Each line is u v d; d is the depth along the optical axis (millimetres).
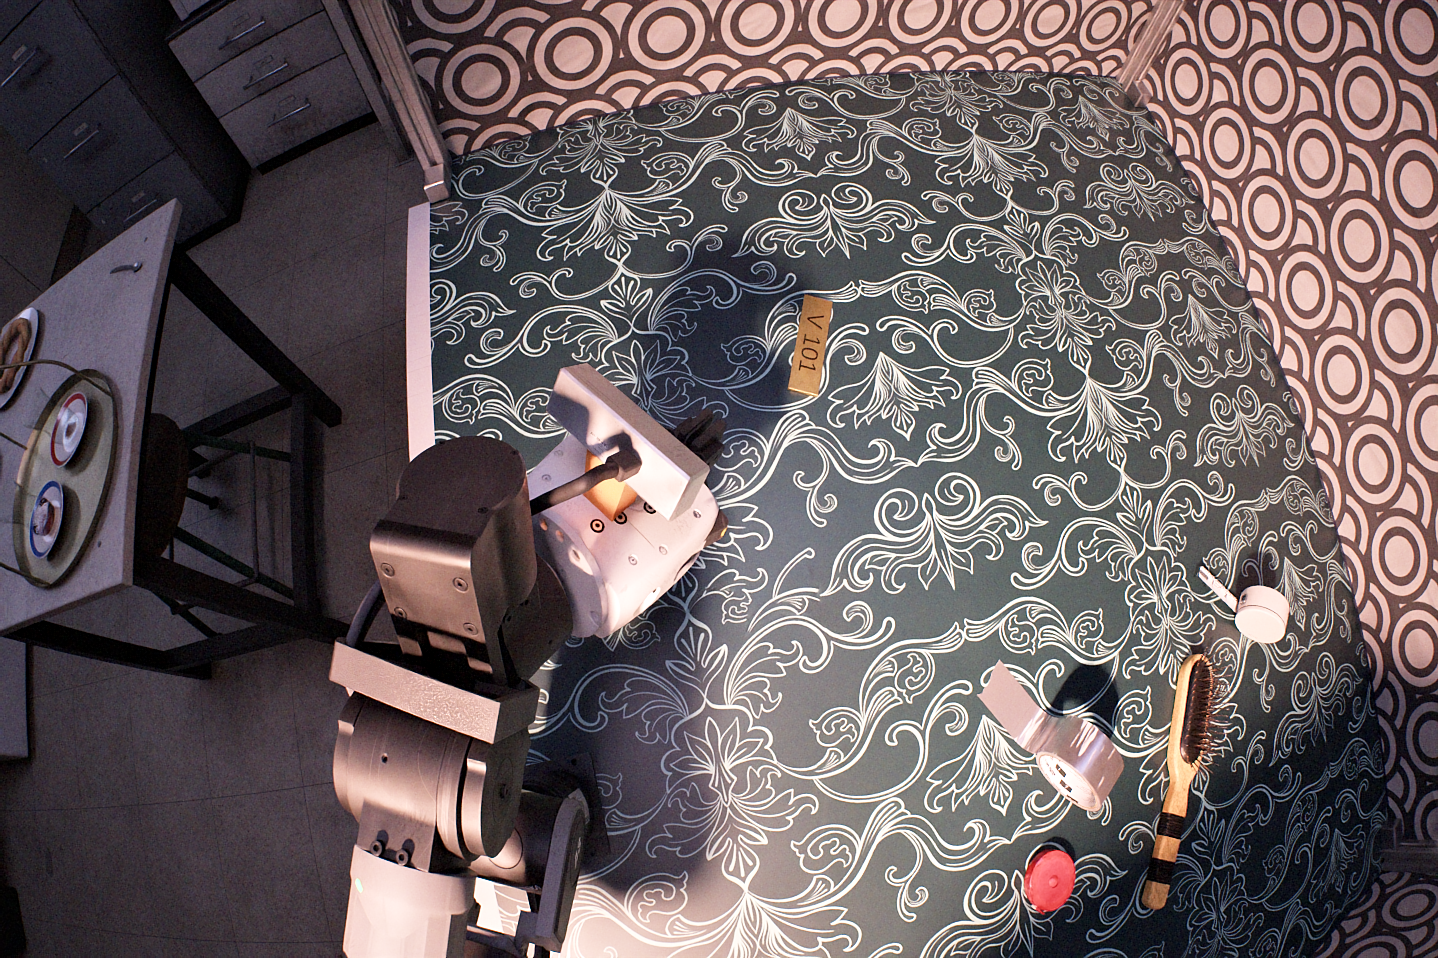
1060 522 551
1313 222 495
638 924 458
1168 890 446
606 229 642
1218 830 458
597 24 576
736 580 539
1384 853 414
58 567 564
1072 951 437
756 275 624
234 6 1122
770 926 457
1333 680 492
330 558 1311
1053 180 675
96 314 685
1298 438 580
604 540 332
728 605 533
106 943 983
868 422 579
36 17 678
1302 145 476
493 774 224
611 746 500
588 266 629
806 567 542
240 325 991
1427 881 325
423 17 501
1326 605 518
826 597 534
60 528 580
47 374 658
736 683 515
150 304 682
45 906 979
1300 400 581
